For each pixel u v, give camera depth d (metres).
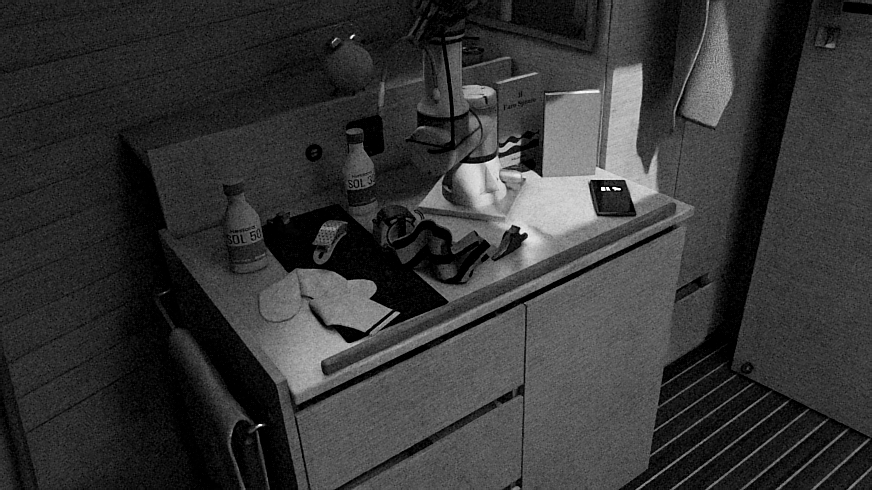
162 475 1.528
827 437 1.808
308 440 0.968
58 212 1.314
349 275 1.144
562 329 1.226
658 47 1.419
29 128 1.244
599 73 1.398
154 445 1.514
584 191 1.381
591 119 1.383
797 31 1.698
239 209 1.120
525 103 1.456
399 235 1.190
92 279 1.385
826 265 1.709
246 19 1.528
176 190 1.255
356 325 1.020
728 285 2.075
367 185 1.314
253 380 1.006
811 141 1.625
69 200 1.324
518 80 1.419
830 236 1.675
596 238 1.175
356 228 1.284
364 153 1.295
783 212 1.741
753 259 2.015
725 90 1.315
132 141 1.324
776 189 1.732
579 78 1.448
